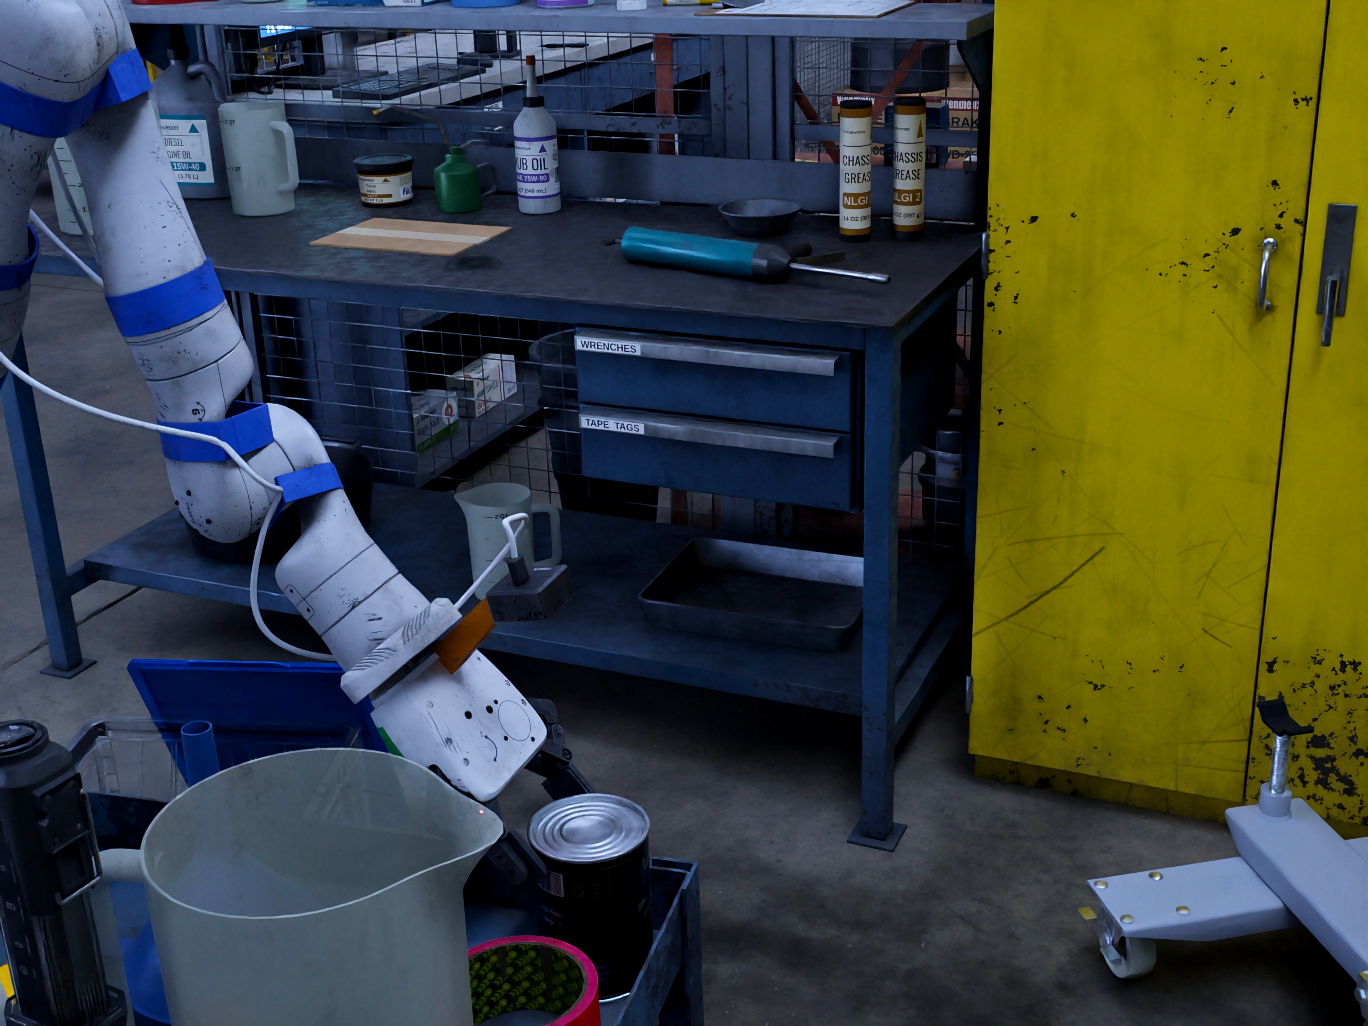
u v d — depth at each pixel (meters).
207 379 1.111
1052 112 2.496
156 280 1.080
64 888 0.870
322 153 3.569
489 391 4.589
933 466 3.699
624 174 3.305
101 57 1.017
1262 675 2.678
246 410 1.173
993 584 2.809
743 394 2.635
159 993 1.178
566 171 3.353
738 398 2.641
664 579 3.197
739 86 3.292
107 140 1.077
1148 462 2.628
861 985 2.491
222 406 1.121
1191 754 2.776
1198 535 2.638
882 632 2.683
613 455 2.771
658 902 1.259
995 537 2.777
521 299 2.733
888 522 2.610
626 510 3.974
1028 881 2.718
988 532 2.779
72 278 6.595
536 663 3.472
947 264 2.775
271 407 1.179
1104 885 2.438
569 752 1.239
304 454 1.169
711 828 2.888
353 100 3.822
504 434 4.768
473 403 4.525
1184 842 2.805
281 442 1.161
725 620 3.041
